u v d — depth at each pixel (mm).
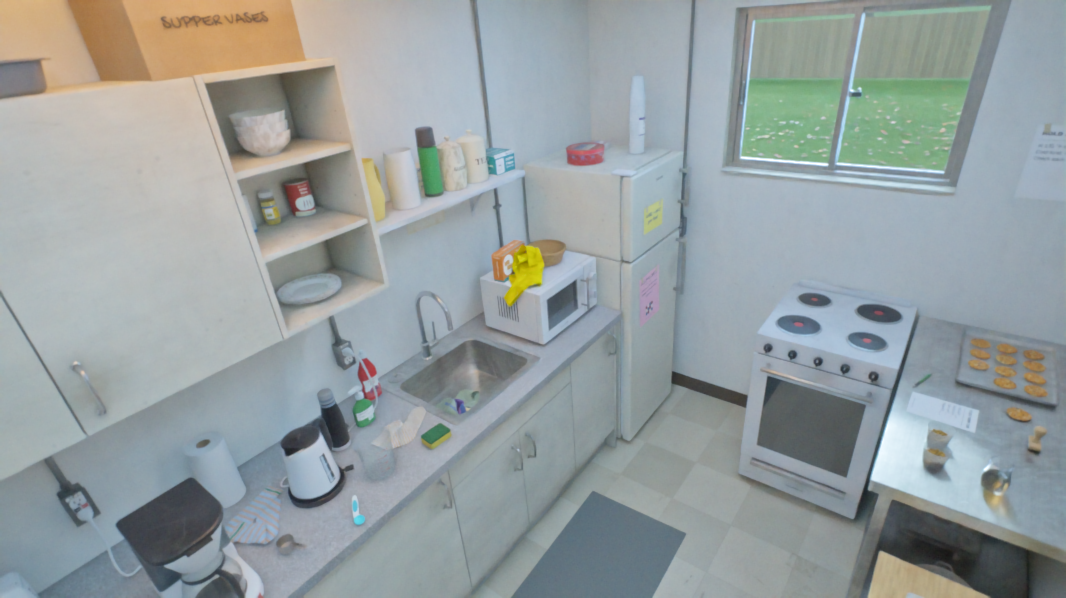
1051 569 2002
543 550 2616
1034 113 2066
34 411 1187
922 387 2076
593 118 3199
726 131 2796
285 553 1610
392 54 2057
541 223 2862
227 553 1539
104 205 1199
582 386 2672
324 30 1830
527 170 2769
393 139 2151
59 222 1145
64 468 1538
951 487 1660
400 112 2147
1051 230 2179
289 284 1849
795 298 2720
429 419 2108
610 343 2806
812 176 2631
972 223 2324
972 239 2347
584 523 2729
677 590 2389
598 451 3163
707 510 2750
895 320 2462
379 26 1987
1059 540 1480
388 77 2067
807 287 2811
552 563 2545
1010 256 2293
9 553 1483
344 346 2140
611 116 3125
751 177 2797
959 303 2477
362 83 1987
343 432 1963
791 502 2755
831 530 2596
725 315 3223
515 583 2476
